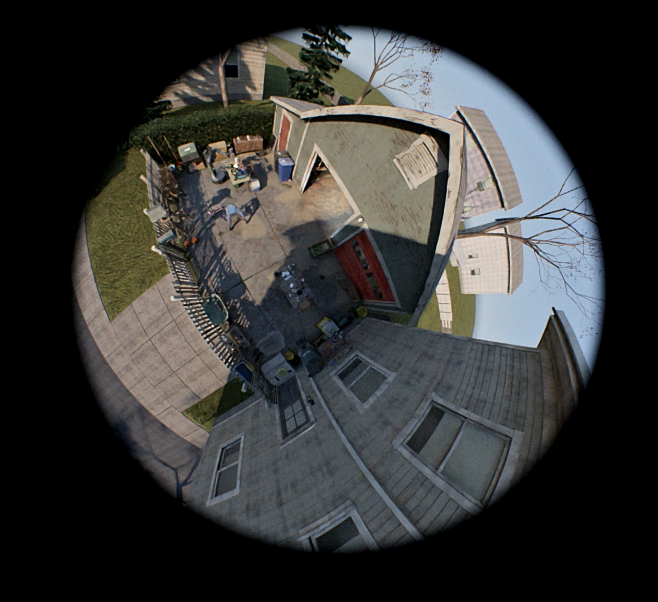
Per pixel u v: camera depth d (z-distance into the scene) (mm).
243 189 3123
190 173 1934
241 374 2216
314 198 4522
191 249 2414
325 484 661
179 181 1782
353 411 1809
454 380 1362
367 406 1775
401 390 1785
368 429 1367
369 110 888
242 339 2895
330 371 3158
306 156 2702
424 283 2453
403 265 2682
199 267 2589
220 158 2379
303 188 3931
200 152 1795
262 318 3591
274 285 3821
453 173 878
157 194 1112
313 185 4490
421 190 1486
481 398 845
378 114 880
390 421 1355
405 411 1394
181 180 1817
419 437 1090
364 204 2532
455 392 1189
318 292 4574
